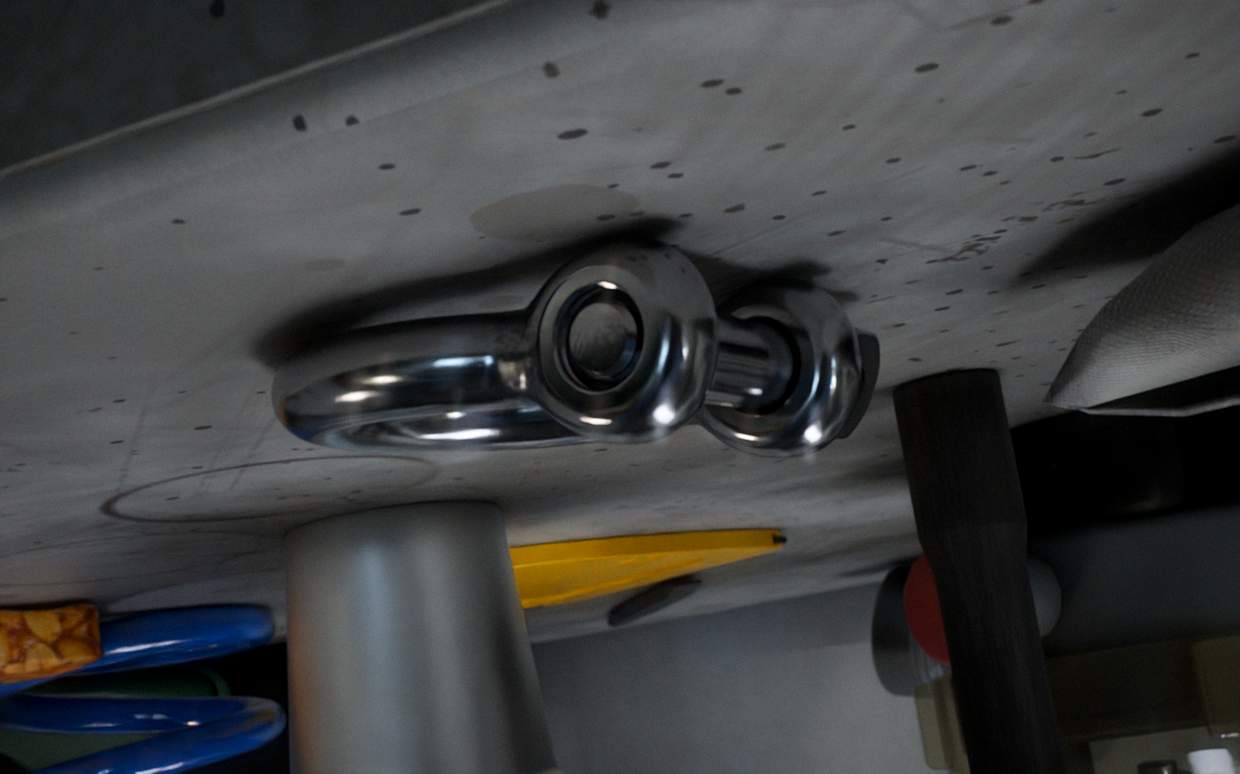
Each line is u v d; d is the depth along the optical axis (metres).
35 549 0.323
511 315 0.182
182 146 0.146
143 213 0.151
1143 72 0.153
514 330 0.180
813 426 0.197
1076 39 0.142
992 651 0.275
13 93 0.153
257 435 0.250
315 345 0.190
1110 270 0.228
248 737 0.456
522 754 0.331
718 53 0.133
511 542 0.423
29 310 0.173
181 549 0.351
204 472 0.270
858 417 0.221
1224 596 0.332
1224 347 0.201
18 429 0.224
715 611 0.807
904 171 0.171
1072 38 0.142
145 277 0.168
